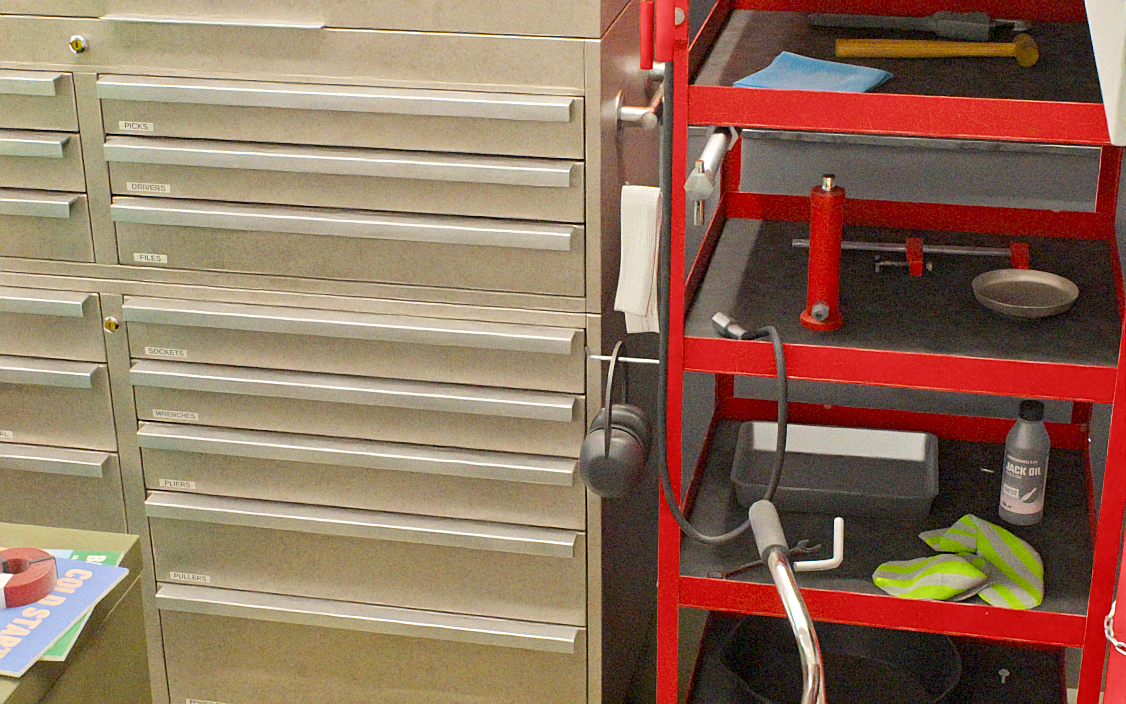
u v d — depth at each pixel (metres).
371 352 2.698
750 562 2.751
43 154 2.644
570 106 2.480
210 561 2.911
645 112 2.585
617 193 2.646
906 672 3.173
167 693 3.038
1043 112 2.256
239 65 2.560
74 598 1.935
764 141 3.079
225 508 2.830
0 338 2.827
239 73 2.565
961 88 2.473
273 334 2.721
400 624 2.840
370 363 2.705
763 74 2.520
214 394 2.785
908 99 2.285
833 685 3.144
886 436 3.038
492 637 2.813
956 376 2.418
